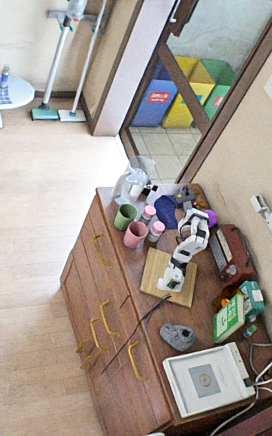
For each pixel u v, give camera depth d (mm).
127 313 1636
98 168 2937
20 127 2935
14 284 2314
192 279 1709
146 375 1535
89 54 2786
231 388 1496
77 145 2996
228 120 1825
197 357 1527
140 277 1661
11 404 1971
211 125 1920
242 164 1779
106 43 2821
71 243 2560
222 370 1525
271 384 1569
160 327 1570
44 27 2709
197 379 1476
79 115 3136
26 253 2436
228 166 1857
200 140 1994
